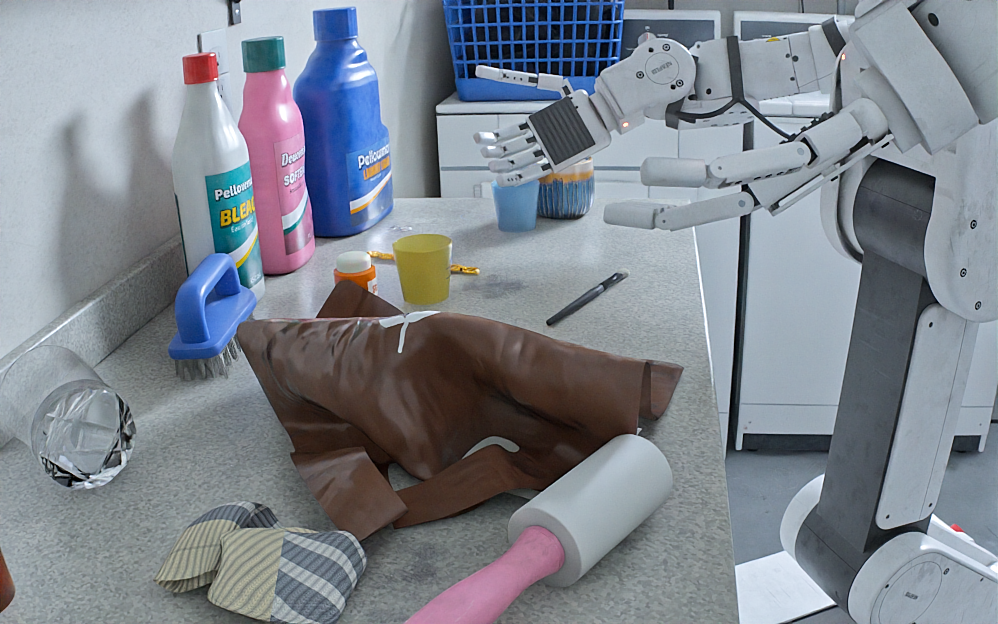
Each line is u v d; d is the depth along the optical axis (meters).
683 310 0.895
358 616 0.495
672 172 0.424
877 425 0.950
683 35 2.505
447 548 0.554
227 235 0.894
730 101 1.068
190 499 0.609
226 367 0.811
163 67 0.957
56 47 0.753
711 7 2.630
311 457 0.608
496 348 0.593
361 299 0.804
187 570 0.508
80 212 0.818
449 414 0.636
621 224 0.524
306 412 0.687
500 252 1.084
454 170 2.099
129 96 0.892
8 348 0.712
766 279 2.139
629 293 0.943
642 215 0.517
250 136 0.975
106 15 0.831
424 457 0.616
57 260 0.783
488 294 0.956
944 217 0.790
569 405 0.588
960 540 1.217
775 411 2.265
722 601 0.494
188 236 0.892
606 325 0.868
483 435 0.671
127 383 0.786
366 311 0.809
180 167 0.864
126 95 0.886
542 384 0.585
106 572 0.529
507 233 1.153
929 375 0.906
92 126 0.828
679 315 0.883
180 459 0.660
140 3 0.894
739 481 2.234
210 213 0.878
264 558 0.496
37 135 0.739
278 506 0.601
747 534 2.026
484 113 2.038
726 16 2.634
